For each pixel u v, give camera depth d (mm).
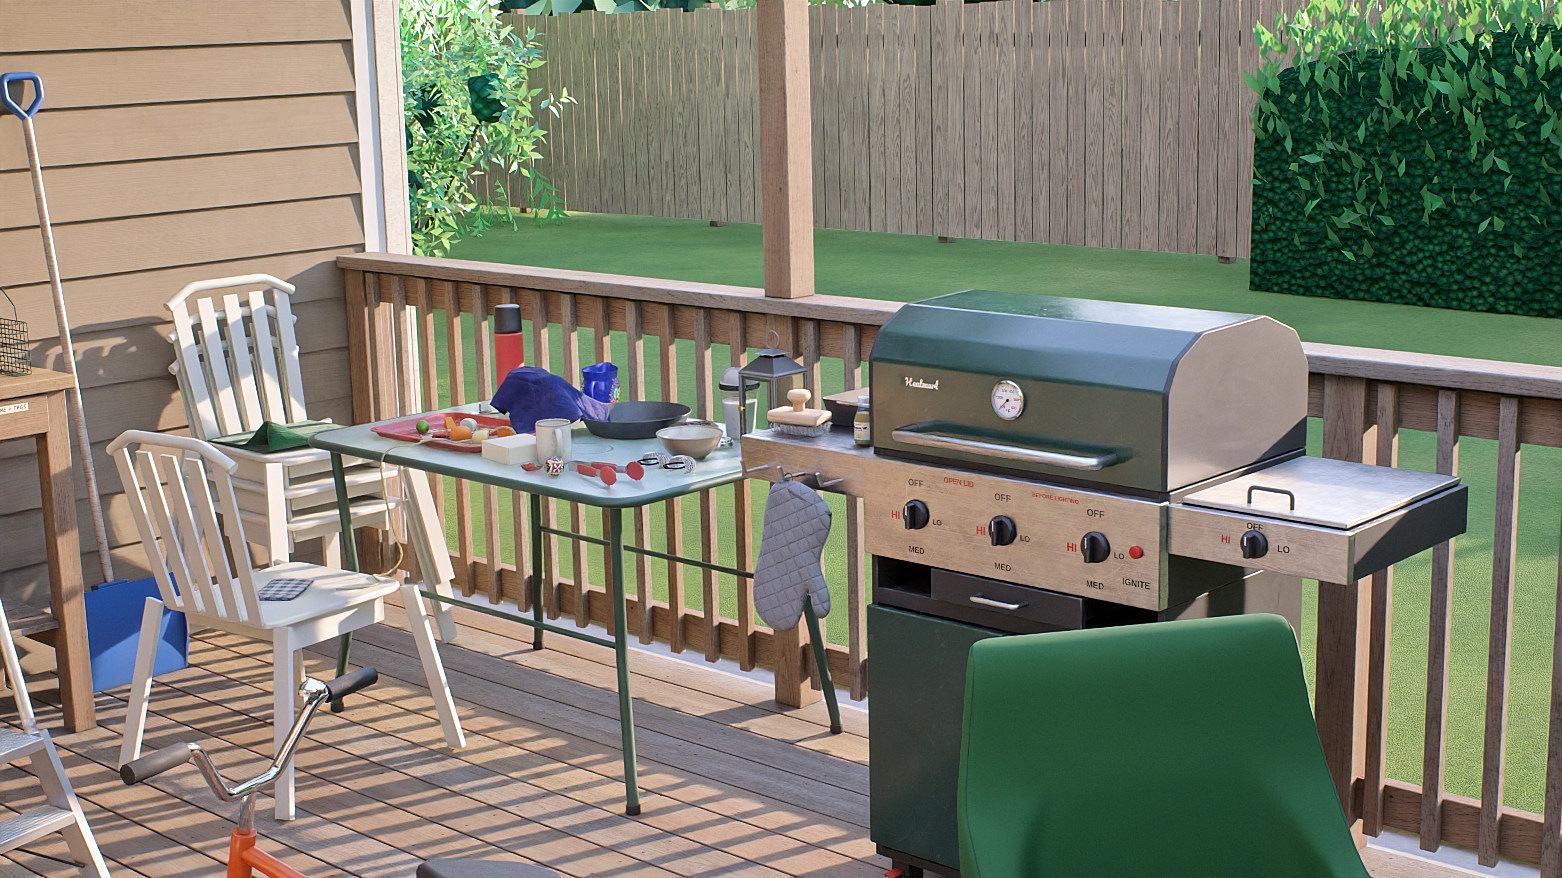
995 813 2864
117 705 5404
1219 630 2968
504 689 5469
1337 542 3332
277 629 4611
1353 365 4041
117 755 5031
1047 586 3718
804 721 5169
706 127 17032
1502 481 3896
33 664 5679
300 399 6009
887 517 3949
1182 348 3547
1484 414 3926
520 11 18476
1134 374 3560
